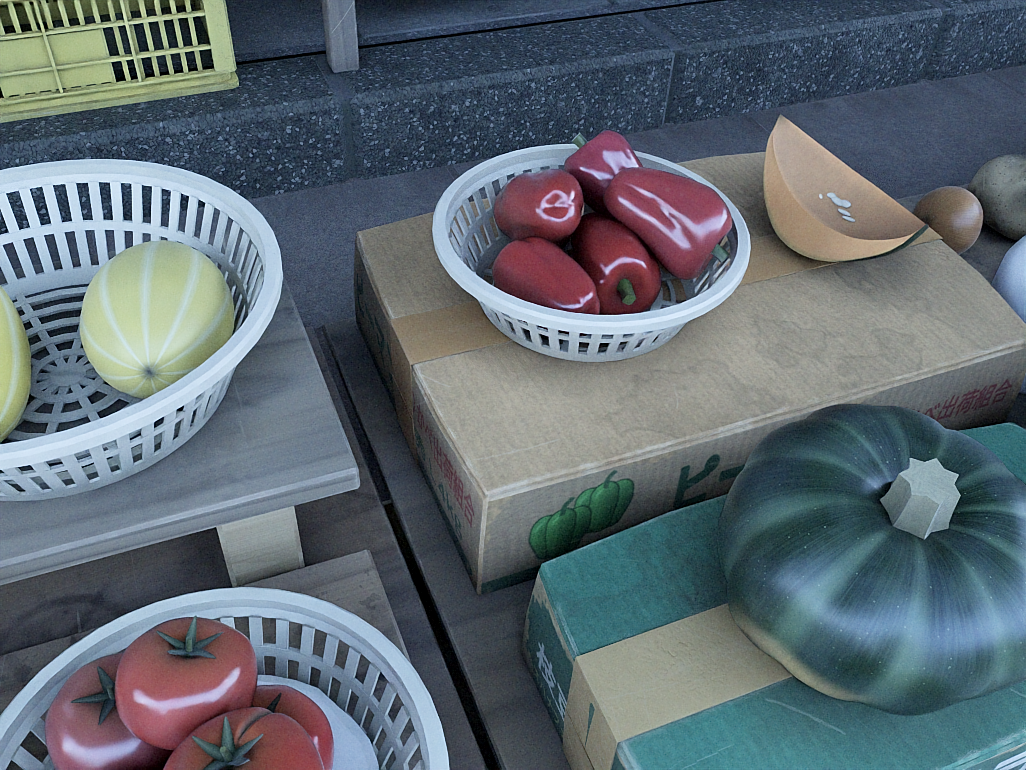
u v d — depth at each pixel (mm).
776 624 442
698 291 671
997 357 676
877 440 469
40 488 510
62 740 421
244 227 606
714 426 599
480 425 595
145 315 516
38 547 501
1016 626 414
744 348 655
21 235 636
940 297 705
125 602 606
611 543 534
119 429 466
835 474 451
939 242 756
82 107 1474
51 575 619
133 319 514
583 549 531
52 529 510
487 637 598
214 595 491
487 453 580
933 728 458
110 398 575
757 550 446
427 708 450
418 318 664
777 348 656
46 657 527
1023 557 430
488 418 600
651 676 473
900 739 454
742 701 466
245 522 560
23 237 636
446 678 577
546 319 577
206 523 530
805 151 743
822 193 736
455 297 684
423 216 759
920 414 497
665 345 654
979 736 456
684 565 523
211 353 539
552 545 611
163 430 516
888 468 461
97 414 565
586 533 616
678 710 461
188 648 412
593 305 606
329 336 799
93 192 640
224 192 615
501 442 586
